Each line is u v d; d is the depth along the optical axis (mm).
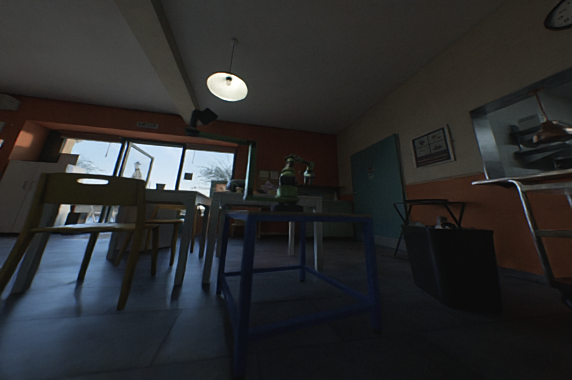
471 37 1733
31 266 902
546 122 1308
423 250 983
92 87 2728
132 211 1887
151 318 694
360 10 1609
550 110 2204
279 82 2518
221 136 808
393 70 2258
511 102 1534
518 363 524
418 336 631
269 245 2343
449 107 1862
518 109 2062
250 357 520
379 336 626
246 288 492
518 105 2083
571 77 1250
